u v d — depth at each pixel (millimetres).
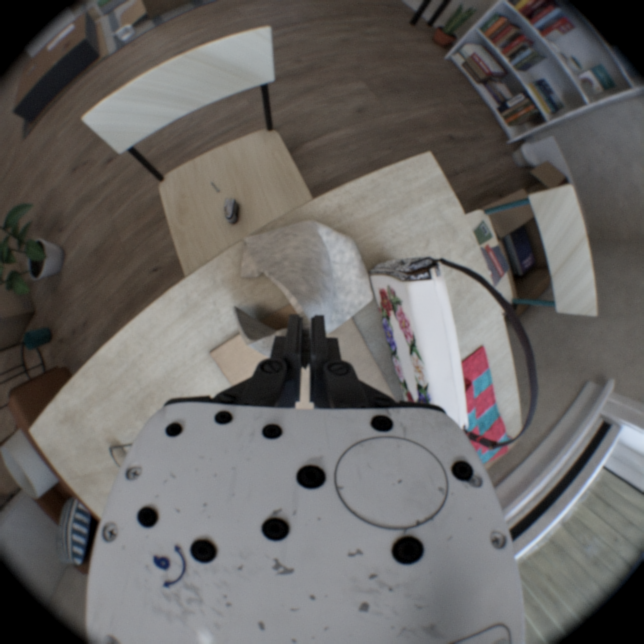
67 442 341
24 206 449
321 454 55
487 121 1103
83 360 995
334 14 839
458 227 390
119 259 966
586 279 427
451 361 283
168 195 576
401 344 339
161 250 998
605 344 531
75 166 806
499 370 451
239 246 349
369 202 364
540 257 1039
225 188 599
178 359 359
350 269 356
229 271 352
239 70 314
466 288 409
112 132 286
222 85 336
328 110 995
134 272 990
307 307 164
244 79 345
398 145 1069
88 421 346
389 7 845
